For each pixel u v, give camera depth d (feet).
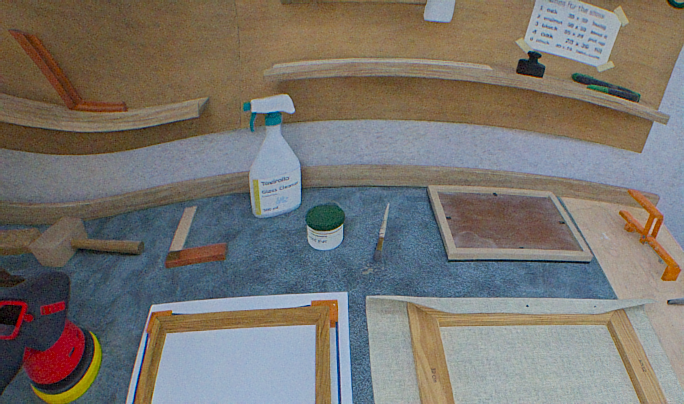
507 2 2.129
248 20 1.940
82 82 1.991
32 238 2.331
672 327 2.789
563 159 3.362
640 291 2.945
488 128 3.061
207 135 2.594
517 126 3.013
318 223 2.527
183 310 2.231
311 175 2.991
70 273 2.284
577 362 2.459
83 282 2.256
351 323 2.377
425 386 2.142
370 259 2.691
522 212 3.171
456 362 2.329
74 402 1.778
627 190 3.515
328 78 2.456
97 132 2.211
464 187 3.210
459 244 2.825
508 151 3.253
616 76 2.654
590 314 2.618
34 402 1.717
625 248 3.229
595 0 2.122
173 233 2.623
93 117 1.949
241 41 2.035
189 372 2.017
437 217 2.952
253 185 2.572
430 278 2.668
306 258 2.622
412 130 2.990
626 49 2.441
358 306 2.454
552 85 2.431
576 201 3.514
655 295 2.954
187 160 2.705
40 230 2.496
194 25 1.889
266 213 2.766
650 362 2.557
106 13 1.799
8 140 2.163
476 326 2.494
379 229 2.876
